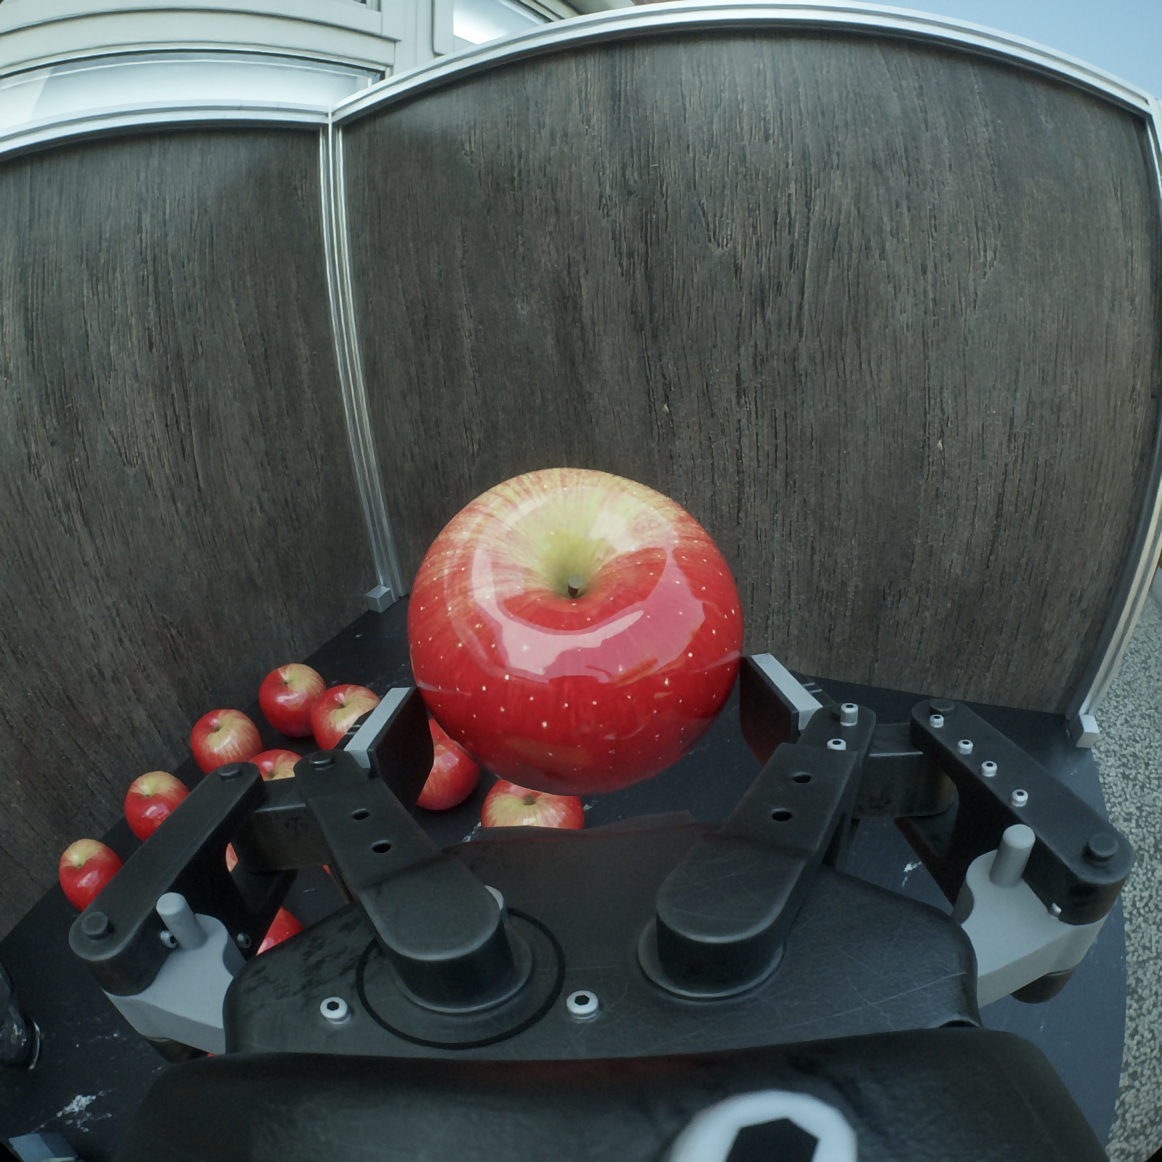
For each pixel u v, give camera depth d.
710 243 0.454
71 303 0.312
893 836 0.411
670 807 0.478
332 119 0.487
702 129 0.397
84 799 0.384
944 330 0.398
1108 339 0.311
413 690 0.131
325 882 0.405
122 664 0.443
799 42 0.308
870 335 0.433
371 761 0.100
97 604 0.411
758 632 0.626
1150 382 0.300
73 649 0.384
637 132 0.421
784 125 0.365
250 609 0.609
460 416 0.658
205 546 0.536
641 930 0.052
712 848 0.053
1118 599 0.396
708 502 0.581
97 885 0.292
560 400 0.596
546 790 0.122
